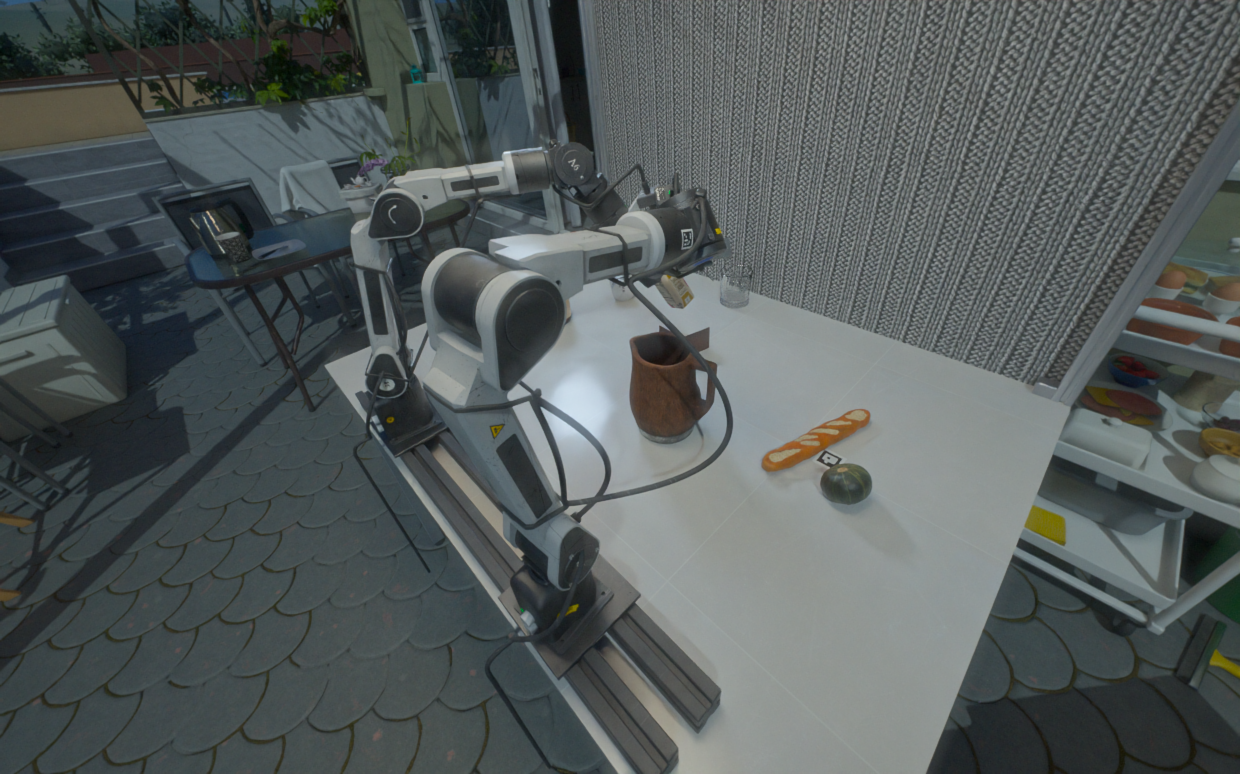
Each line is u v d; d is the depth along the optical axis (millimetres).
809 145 973
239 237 1877
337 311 3068
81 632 1396
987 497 685
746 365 995
